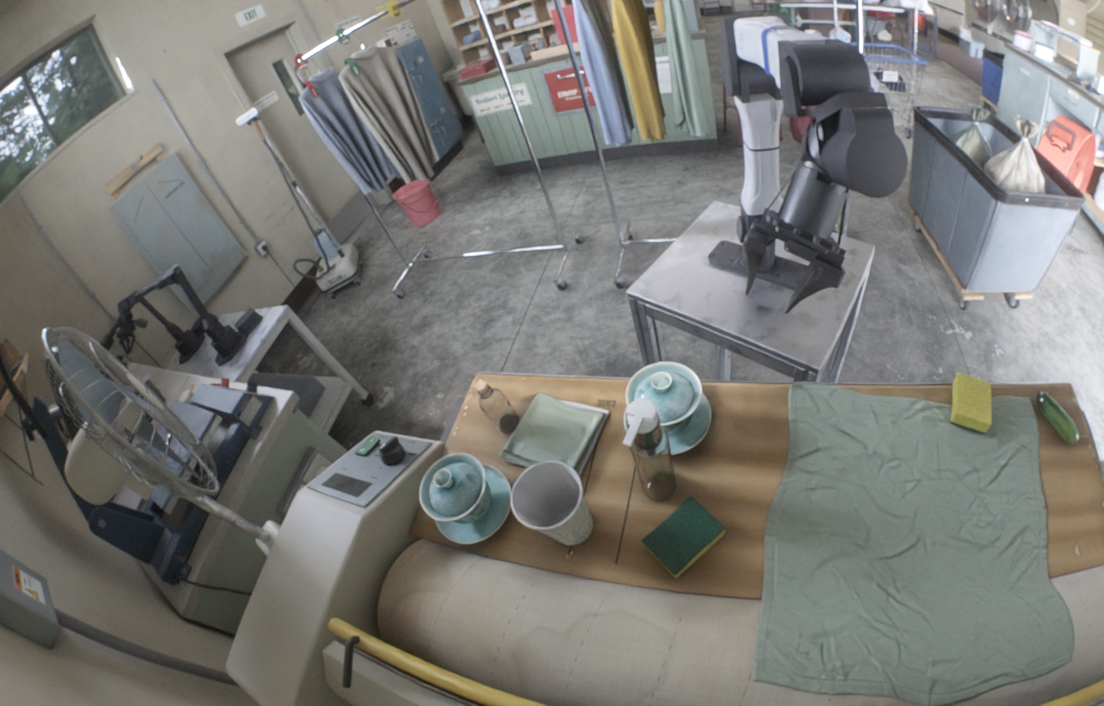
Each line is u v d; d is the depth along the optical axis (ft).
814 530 1.396
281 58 8.756
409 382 7.055
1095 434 2.906
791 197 1.178
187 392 3.295
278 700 1.080
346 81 5.126
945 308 5.061
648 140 9.953
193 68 6.119
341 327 8.871
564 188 10.212
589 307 7.089
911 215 6.529
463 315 7.863
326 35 9.544
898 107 9.657
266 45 8.184
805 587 1.268
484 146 14.210
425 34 13.688
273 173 8.918
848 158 0.862
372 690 1.134
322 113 5.877
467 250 9.431
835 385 1.768
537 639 1.298
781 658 1.046
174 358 5.678
